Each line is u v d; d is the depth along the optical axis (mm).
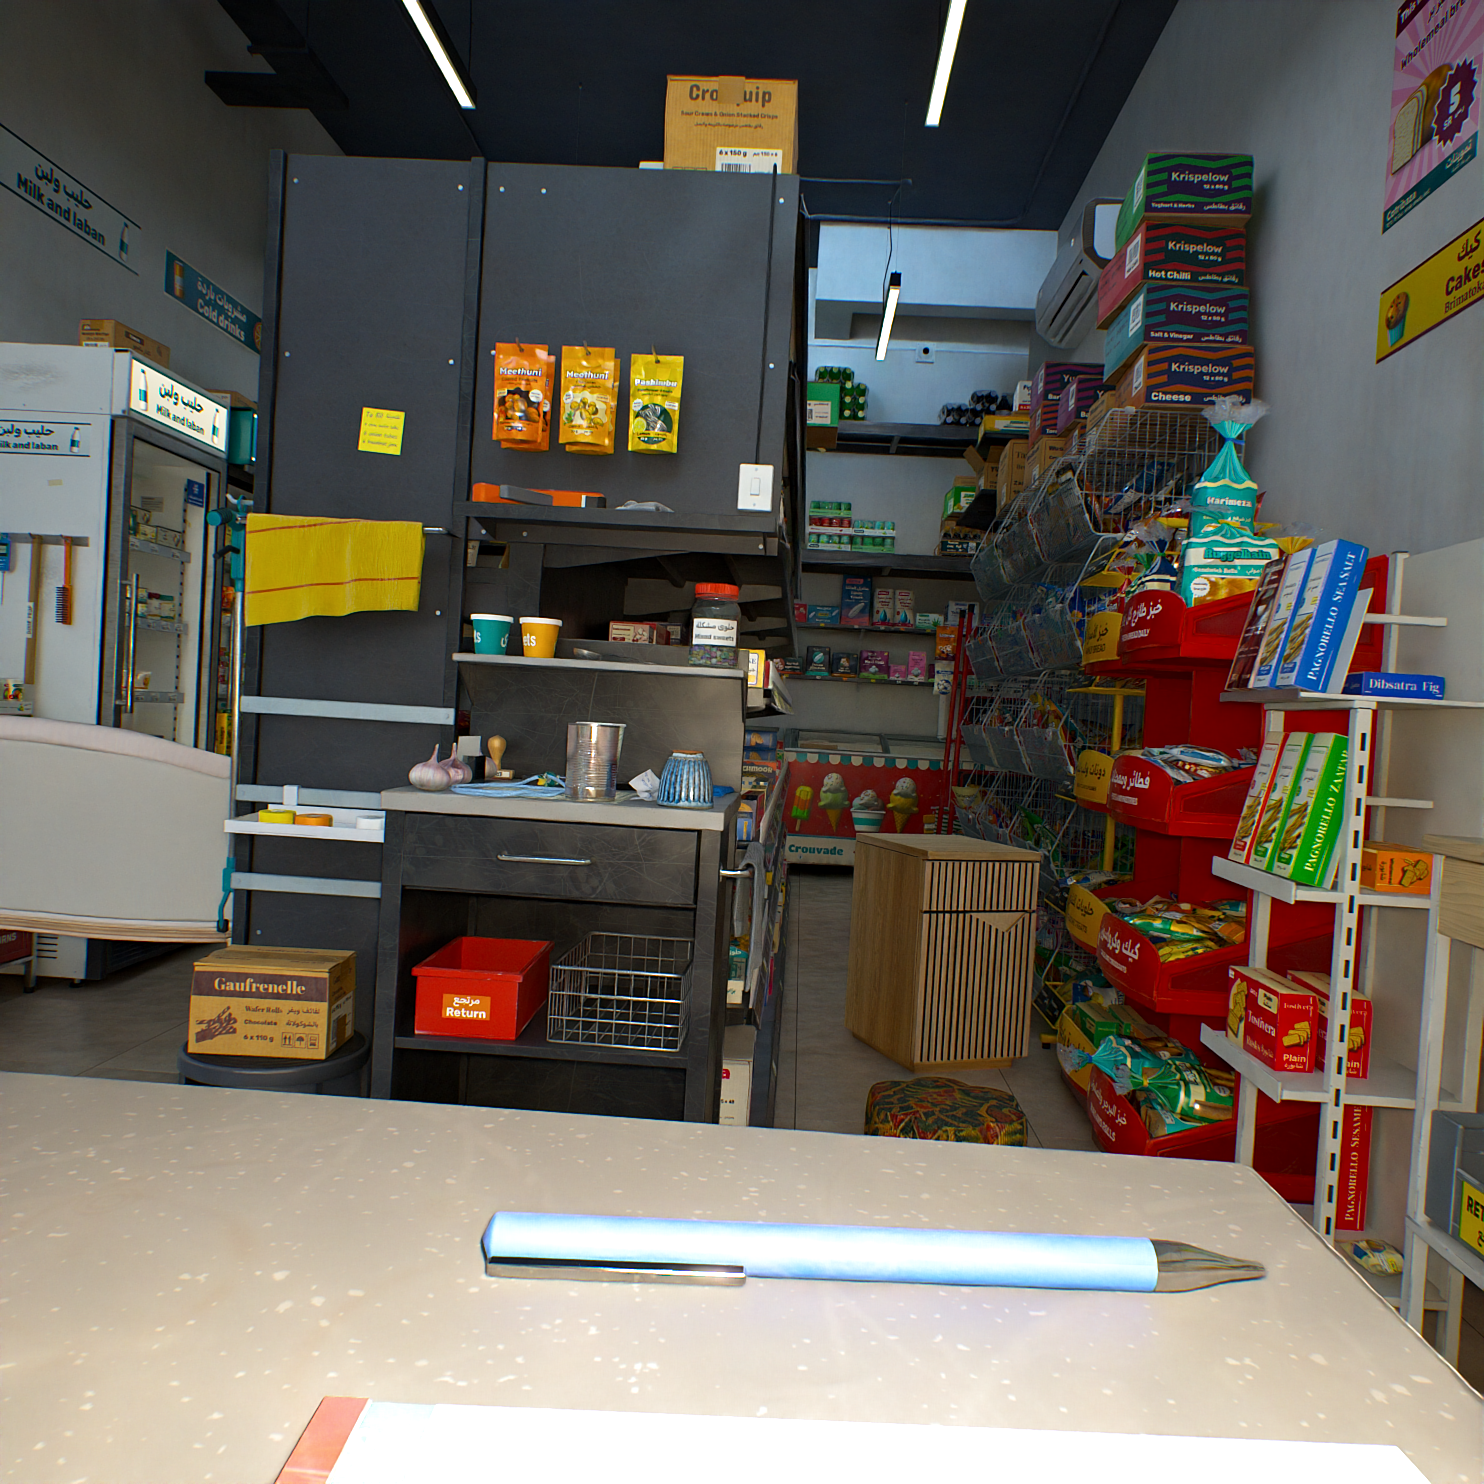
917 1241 209
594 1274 202
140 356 3799
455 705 2150
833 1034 3816
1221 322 3762
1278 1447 155
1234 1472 149
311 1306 190
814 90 5874
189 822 2437
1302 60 3607
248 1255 206
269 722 2178
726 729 2134
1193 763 2534
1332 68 3383
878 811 7509
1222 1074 2571
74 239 4465
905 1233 211
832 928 5763
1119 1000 3498
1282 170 3714
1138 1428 170
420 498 2156
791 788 7530
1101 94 5754
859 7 5170
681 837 1698
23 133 4151
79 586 3763
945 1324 196
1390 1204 2058
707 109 2190
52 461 3757
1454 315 2638
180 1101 279
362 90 6136
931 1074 3441
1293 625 1949
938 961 3405
